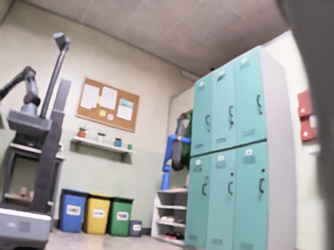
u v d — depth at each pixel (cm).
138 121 340.5
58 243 159.7
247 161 169.7
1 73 236.9
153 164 339.4
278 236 145.7
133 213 303.5
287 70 206.4
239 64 202.3
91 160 286.5
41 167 141.7
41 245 122.2
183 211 282.6
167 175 286.9
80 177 273.2
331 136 20.6
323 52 22.9
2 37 243.5
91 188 278.2
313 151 149.3
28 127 141.4
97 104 306.0
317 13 24.3
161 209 289.5
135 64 359.3
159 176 340.8
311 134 168.5
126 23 315.8
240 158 176.3
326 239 19.0
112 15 300.7
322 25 23.5
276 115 175.9
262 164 157.6
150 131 349.0
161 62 392.3
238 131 185.1
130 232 272.7
